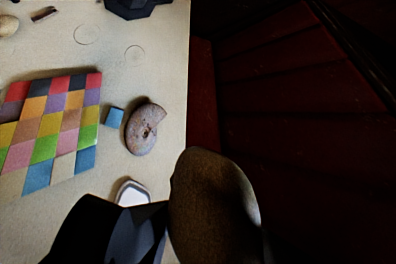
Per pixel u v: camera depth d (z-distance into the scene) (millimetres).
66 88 292
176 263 240
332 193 356
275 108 539
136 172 280
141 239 59
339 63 437
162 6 578
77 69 333
